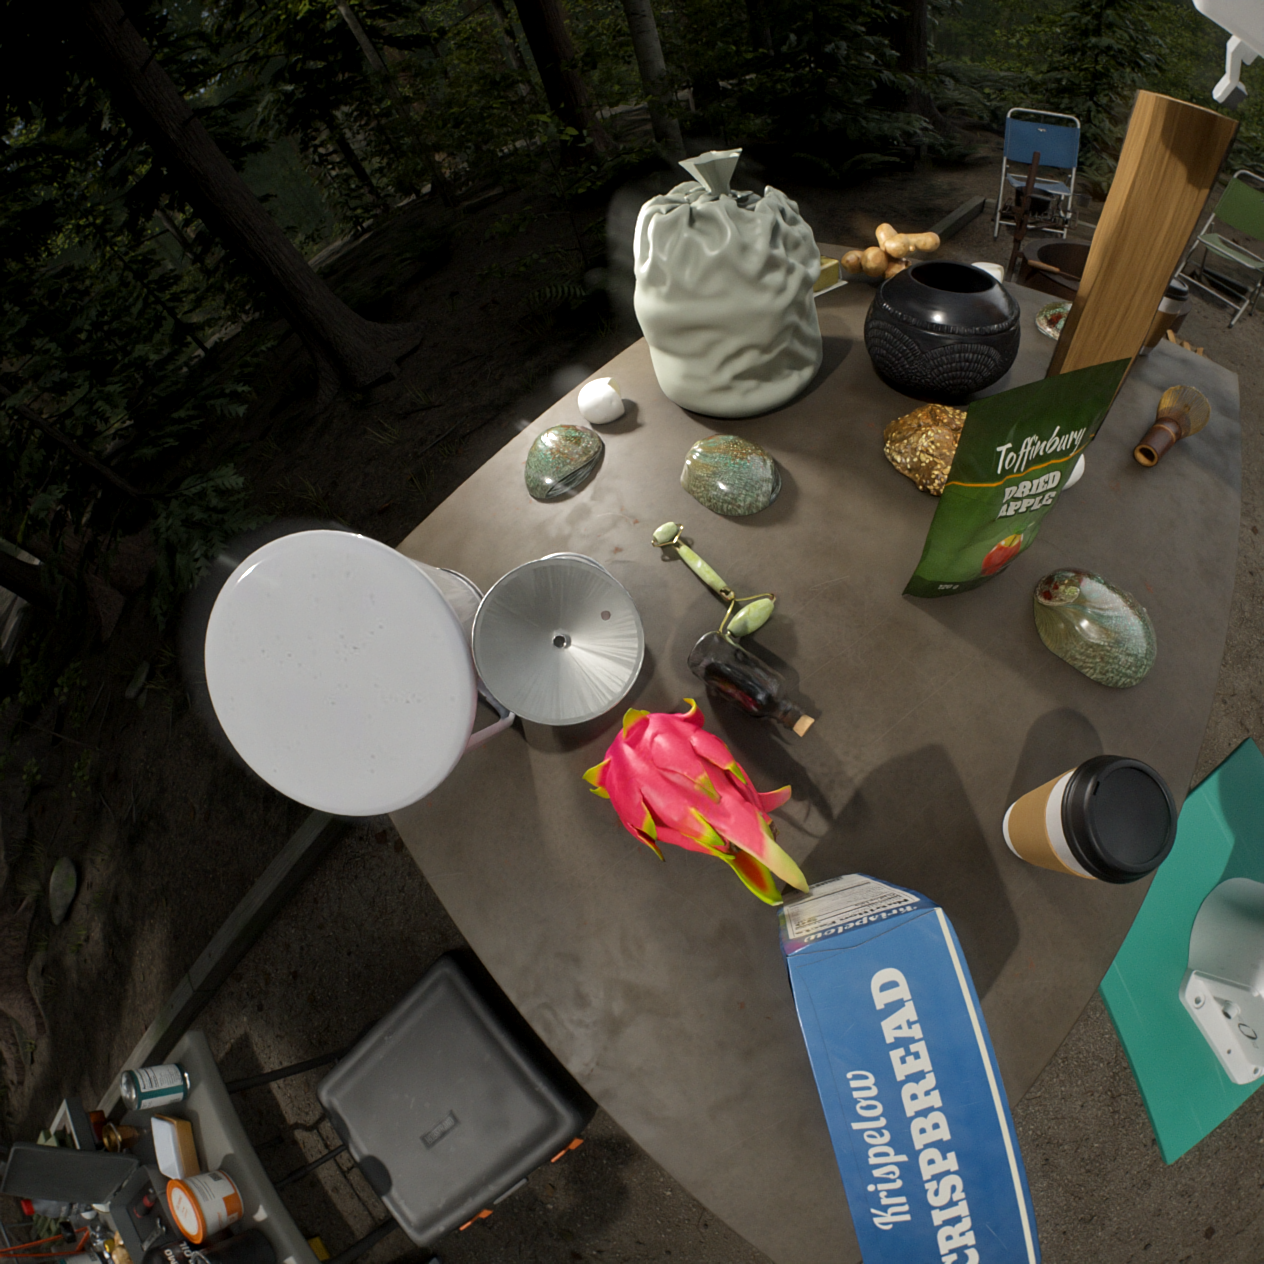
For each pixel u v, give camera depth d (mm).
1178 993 234
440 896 321
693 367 433
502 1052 525
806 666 339
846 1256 143
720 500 417
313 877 1361
